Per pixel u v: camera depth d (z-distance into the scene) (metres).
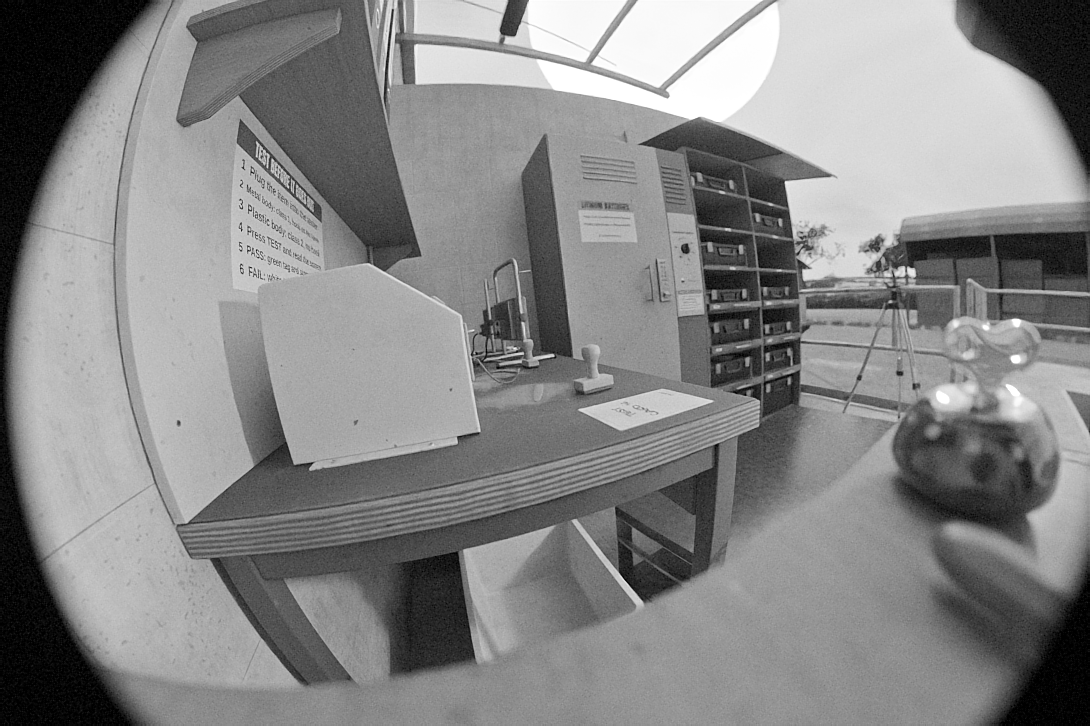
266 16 0.143
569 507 0.331
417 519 0.251
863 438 0.953
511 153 1.698
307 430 0.307
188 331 0.213
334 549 0.247
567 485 0.298
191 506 0.180
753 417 0.384
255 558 0.215
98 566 0.068
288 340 0.288
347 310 0.310
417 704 0.053
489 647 0.547
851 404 2.350
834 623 0.058
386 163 0.585
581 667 0.065
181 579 0.146
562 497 0.326
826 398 2.615
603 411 0.418
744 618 0.071
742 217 1.902
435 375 0.355
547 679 0.062
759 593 0.078
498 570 0.856
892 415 1.930
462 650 0.641
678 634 0.071
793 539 0.096
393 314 0.330
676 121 2.067
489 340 1.818
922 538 0.070
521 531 0.315
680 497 0.495
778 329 2.129
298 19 0.165
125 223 0.115
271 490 0.246
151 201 0.140
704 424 0.351
